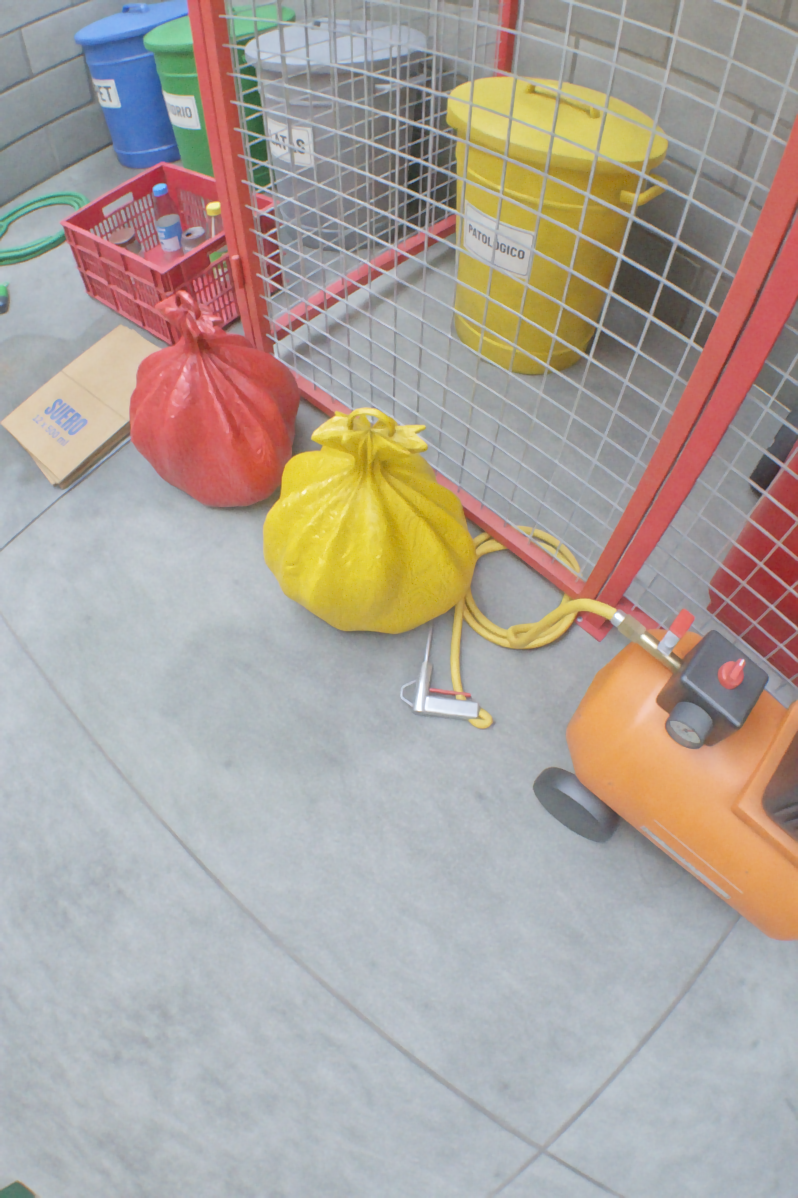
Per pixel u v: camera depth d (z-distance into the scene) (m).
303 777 0.980
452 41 1.213
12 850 0.910
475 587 1.125
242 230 1.001
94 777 0.973
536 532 1.158
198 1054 0.776
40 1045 0.760
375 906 0.891
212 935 0.866
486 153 0.931
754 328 0.517
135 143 1.750
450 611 1.105
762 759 0.657
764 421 1.313
